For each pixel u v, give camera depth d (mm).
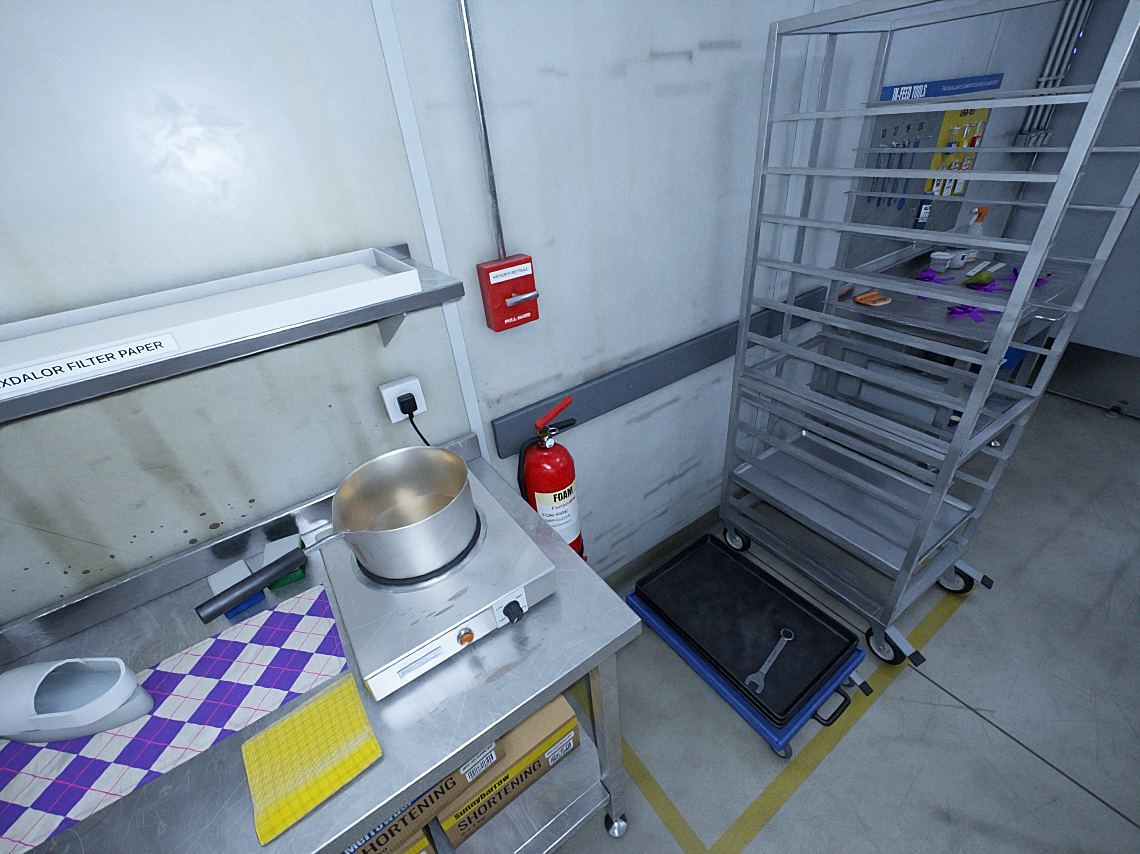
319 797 639
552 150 1085
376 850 952
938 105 997
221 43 730
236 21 730
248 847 610
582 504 1635
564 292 1254
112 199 731
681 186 1331
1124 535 1974
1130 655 1577
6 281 704
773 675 1451
